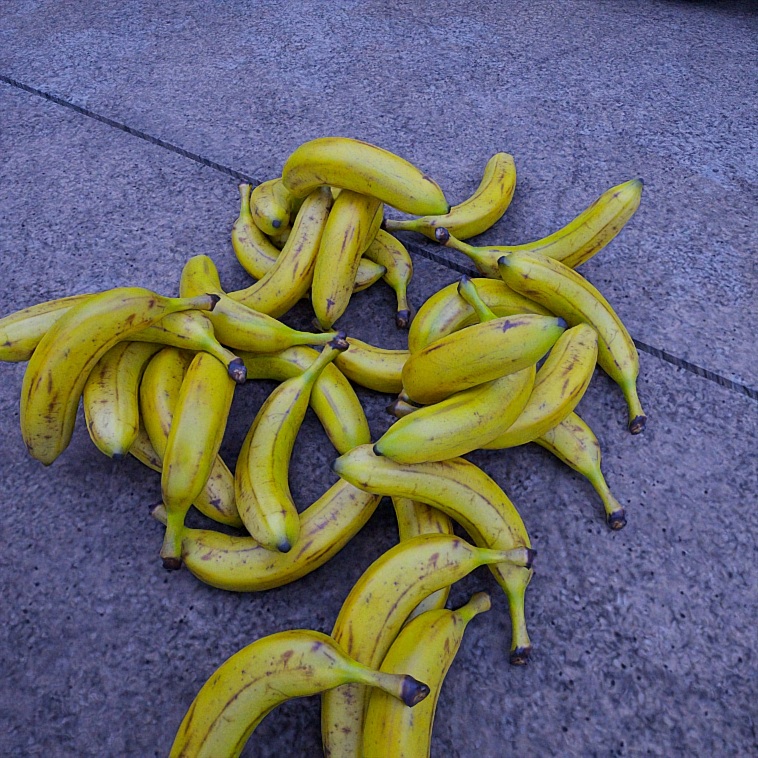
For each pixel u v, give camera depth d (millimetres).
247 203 580
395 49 840
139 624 400
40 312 411
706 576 414
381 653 339
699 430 481
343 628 339
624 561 421
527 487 454
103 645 392
